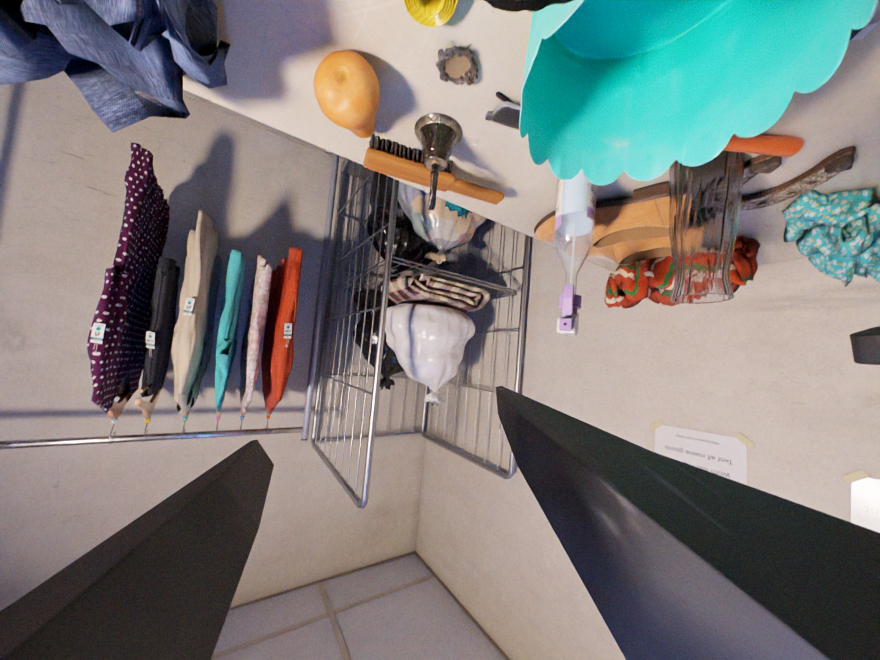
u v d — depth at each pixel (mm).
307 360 1684
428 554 1917
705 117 268
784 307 783
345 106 323
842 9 176
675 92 286
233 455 71
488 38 302
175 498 58
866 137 381
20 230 1143
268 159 1587
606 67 309
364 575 1782
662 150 293
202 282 1045
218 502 61
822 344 726
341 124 343
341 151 493
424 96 376
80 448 1222
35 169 1164
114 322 913
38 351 1165
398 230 1597
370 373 1879
